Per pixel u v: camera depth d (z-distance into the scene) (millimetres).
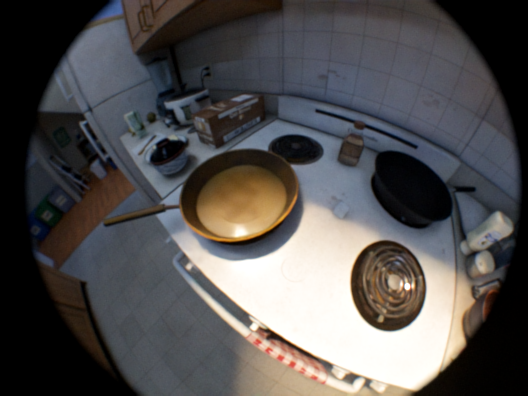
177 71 912
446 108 279
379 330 166
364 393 389
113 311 695
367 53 338
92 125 564
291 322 196
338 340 168
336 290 226
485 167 253
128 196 1583
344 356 148
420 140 369
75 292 560
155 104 889
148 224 1318
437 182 324
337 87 480
